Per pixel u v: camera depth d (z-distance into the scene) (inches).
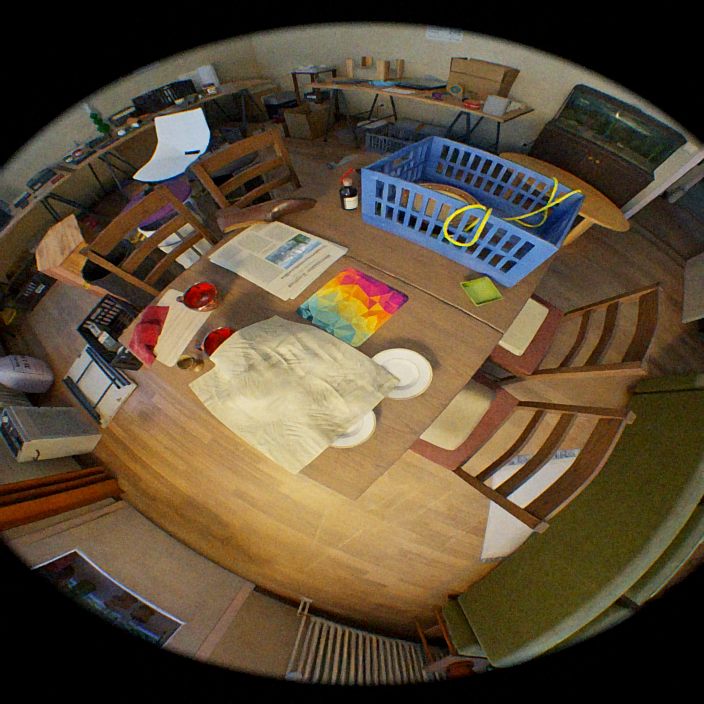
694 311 53.42
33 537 18.91
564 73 27.00
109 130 44.68
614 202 54.77
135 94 39.11
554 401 52.82
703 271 52.99
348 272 27.43
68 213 63.29
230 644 19.82
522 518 17.70
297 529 46.21
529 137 58.19
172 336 25.70
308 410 23.26
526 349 36.93
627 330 57.10
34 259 55.49
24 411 34.30
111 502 42.63
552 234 23.35
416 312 26.37
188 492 47.70
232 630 23.91
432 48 34.15
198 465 49.41
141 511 45.69
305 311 26.35
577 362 54.97
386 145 67.45
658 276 62.18
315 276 27.01
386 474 49.51
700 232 71.43
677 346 56.07
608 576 19.55
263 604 35.54
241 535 45.40
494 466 28.25
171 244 42.06
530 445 50.54
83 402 50.49
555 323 37.99
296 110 65.38
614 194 52.18
